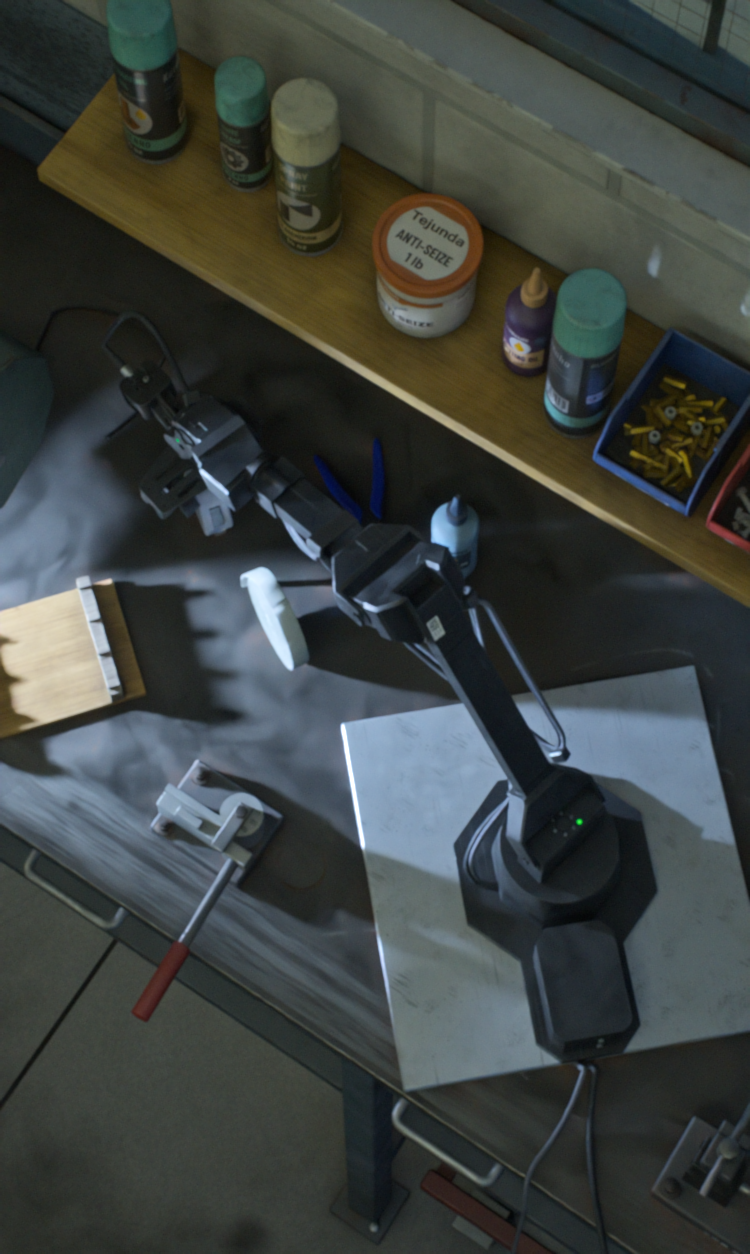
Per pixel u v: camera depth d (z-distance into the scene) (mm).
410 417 2823
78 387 2837
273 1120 3418
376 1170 3067
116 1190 3381
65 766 2658
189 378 2842
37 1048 3457
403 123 2433
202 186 2505
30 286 2888
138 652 2710
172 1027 3468
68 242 2912
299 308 2451
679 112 2229
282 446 2809
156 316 2874
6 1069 3445
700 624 2725
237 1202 3375
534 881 2510
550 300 2340
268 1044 3459
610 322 2216
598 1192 2485
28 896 3541
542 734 2660
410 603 2323
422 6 2296
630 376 2422
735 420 2319
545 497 2784
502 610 2730
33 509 2777
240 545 2760
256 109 2388
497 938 2563
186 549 2758
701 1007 2545
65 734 2672
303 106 2304
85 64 2729
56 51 2741
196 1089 3435
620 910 2575
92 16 2637
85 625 2713
